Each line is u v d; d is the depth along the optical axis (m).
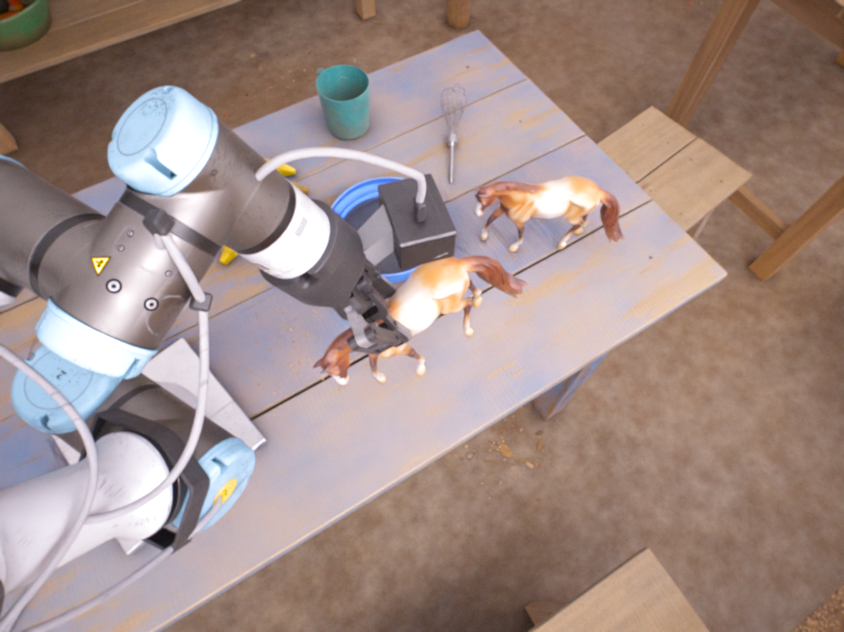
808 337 1.560
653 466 1.389
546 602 1.115
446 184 0.872
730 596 1.253
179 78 2.054
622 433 1.429
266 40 2.157
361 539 1.307
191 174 0.295
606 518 1.331
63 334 0.292
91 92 2.018
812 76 2.070
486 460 1.395
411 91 0.972
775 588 1.261
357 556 1.290
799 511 1.340
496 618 1.231
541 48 2.140
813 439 1.423
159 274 0.304
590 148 0.909
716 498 1.353
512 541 1.306
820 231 1.433
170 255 0.300
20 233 0.309
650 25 2.208
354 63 2.096
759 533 1.316
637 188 0.869
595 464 1.391
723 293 1.626
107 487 0.395
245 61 2.099
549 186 0.713
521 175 0.881
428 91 0.972
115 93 2.016
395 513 1.335
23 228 0.309
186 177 0.295
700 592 1.256
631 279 0.791
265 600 1.246
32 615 0.590
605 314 0.764
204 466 0.459
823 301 1.615
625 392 1.481
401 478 0.664
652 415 1.451
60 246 0.303
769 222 1.549
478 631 1.219
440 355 0.735
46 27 1.826
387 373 0.723
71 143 1.899
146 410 0.484
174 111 0.286
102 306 0.294
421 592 1.255
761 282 1.645
